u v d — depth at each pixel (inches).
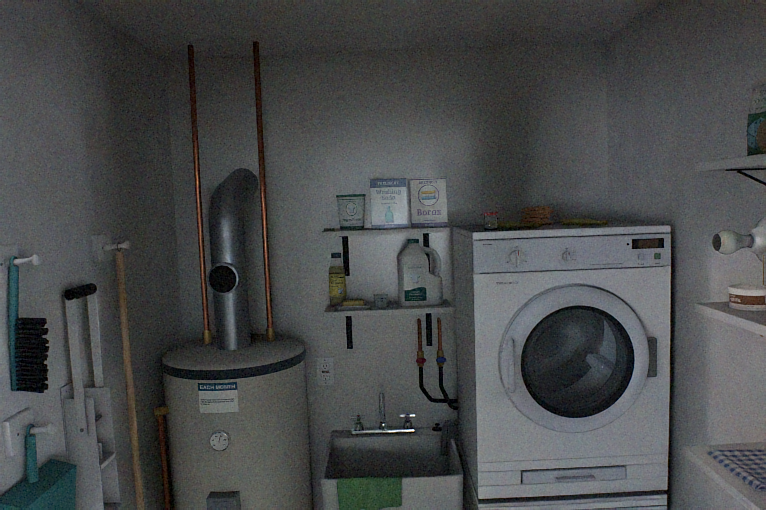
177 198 99.77
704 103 67.69
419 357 99.47
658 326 74.42
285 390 84.12
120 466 75.76
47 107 61.99
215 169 99.35
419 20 82.01
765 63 56.08
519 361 73.18
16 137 56.42
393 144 98.86
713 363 67.92
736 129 61.58
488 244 73.55
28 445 54.12
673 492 78.60
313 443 103.04
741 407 62.41
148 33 82.30
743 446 52.92
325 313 93.23
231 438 80.65
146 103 89.03
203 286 91.79
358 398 102.35
